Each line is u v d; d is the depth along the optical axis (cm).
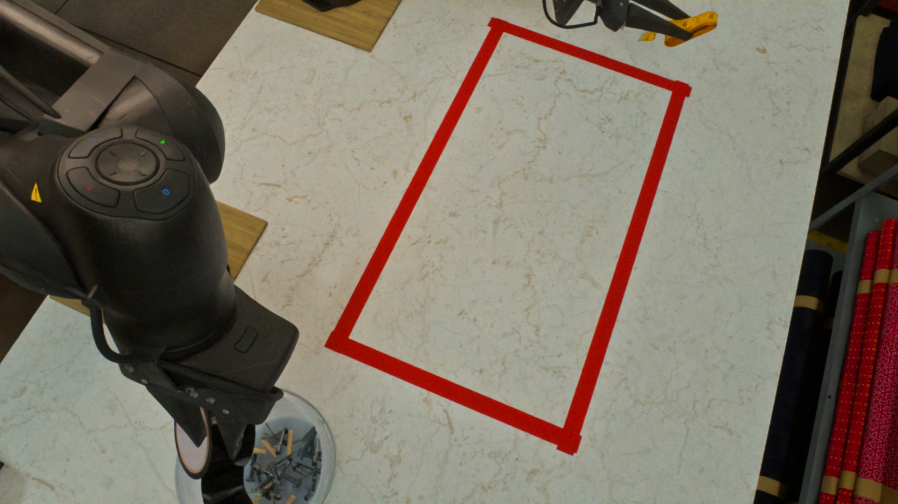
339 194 113.4
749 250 112.1
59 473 92.8
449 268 108.5
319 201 112.6
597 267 109.7
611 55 128.5
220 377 40.1
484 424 98.3
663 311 106.9
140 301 34.0
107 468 93.4
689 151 120.0
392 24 129.5
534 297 107.0
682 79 126.8
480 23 130.5
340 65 124.8
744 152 120.4
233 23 238.6
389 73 124.5
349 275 107.3
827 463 135.7
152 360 37.2
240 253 106.8
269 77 123.0
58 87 44.1
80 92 38.3
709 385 102.1
